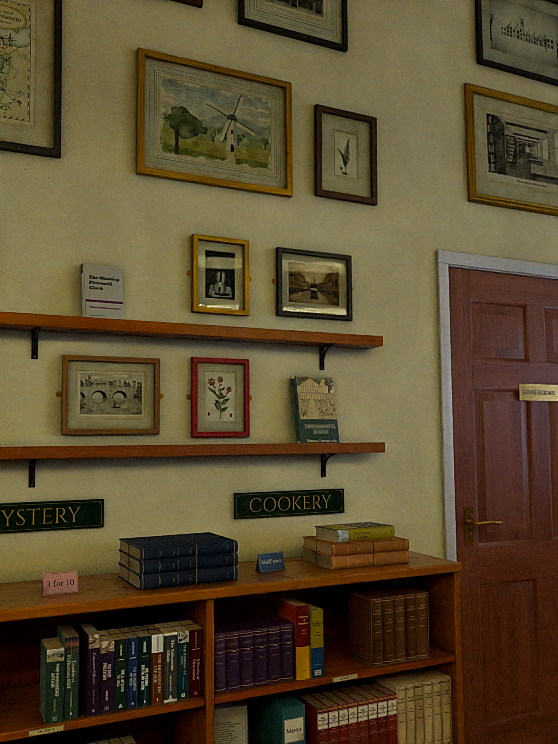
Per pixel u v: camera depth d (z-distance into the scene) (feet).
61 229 7.241
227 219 8.045
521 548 9.520
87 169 7.405
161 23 7.890
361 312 8.718
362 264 8.780
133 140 7.644
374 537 7.569
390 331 8.880
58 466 7.044
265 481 7.989
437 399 9.109
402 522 8.731
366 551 7.356
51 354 7.101
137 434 7.408
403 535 8.722
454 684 7.495
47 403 7.047
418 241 9.180
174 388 7.620
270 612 7.790
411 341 9.006
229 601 7.598
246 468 7.903
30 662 6.706
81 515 7.072
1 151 7.050
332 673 6.942
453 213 9.467
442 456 9.053
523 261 9.878
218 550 6.652
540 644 9.529
